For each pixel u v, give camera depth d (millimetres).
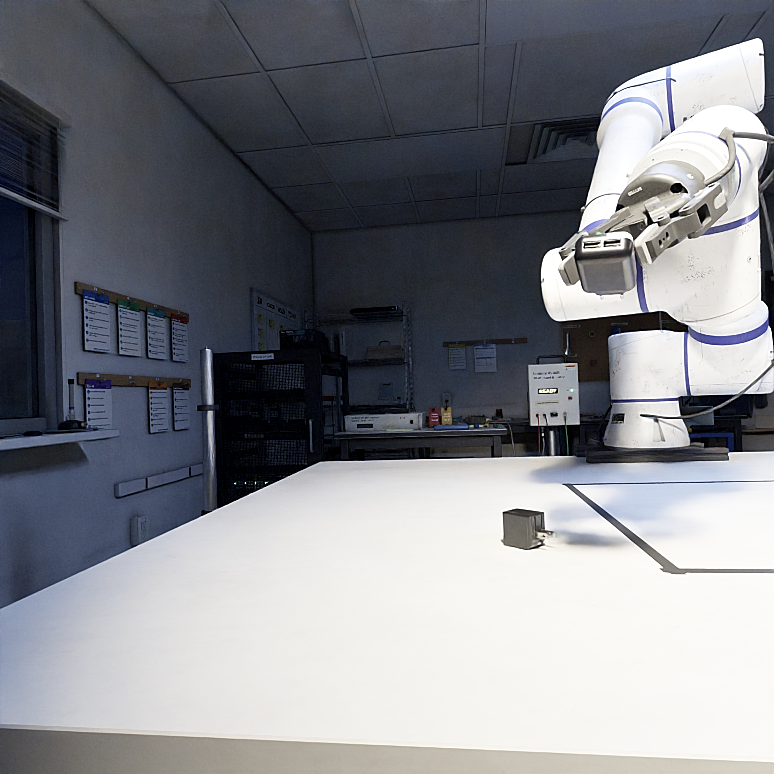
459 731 290
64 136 2035
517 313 4932
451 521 779
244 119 3119
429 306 5049
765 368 1217
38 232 1947
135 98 2489
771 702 306
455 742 281
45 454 1885
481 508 861
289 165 3747
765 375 1222
